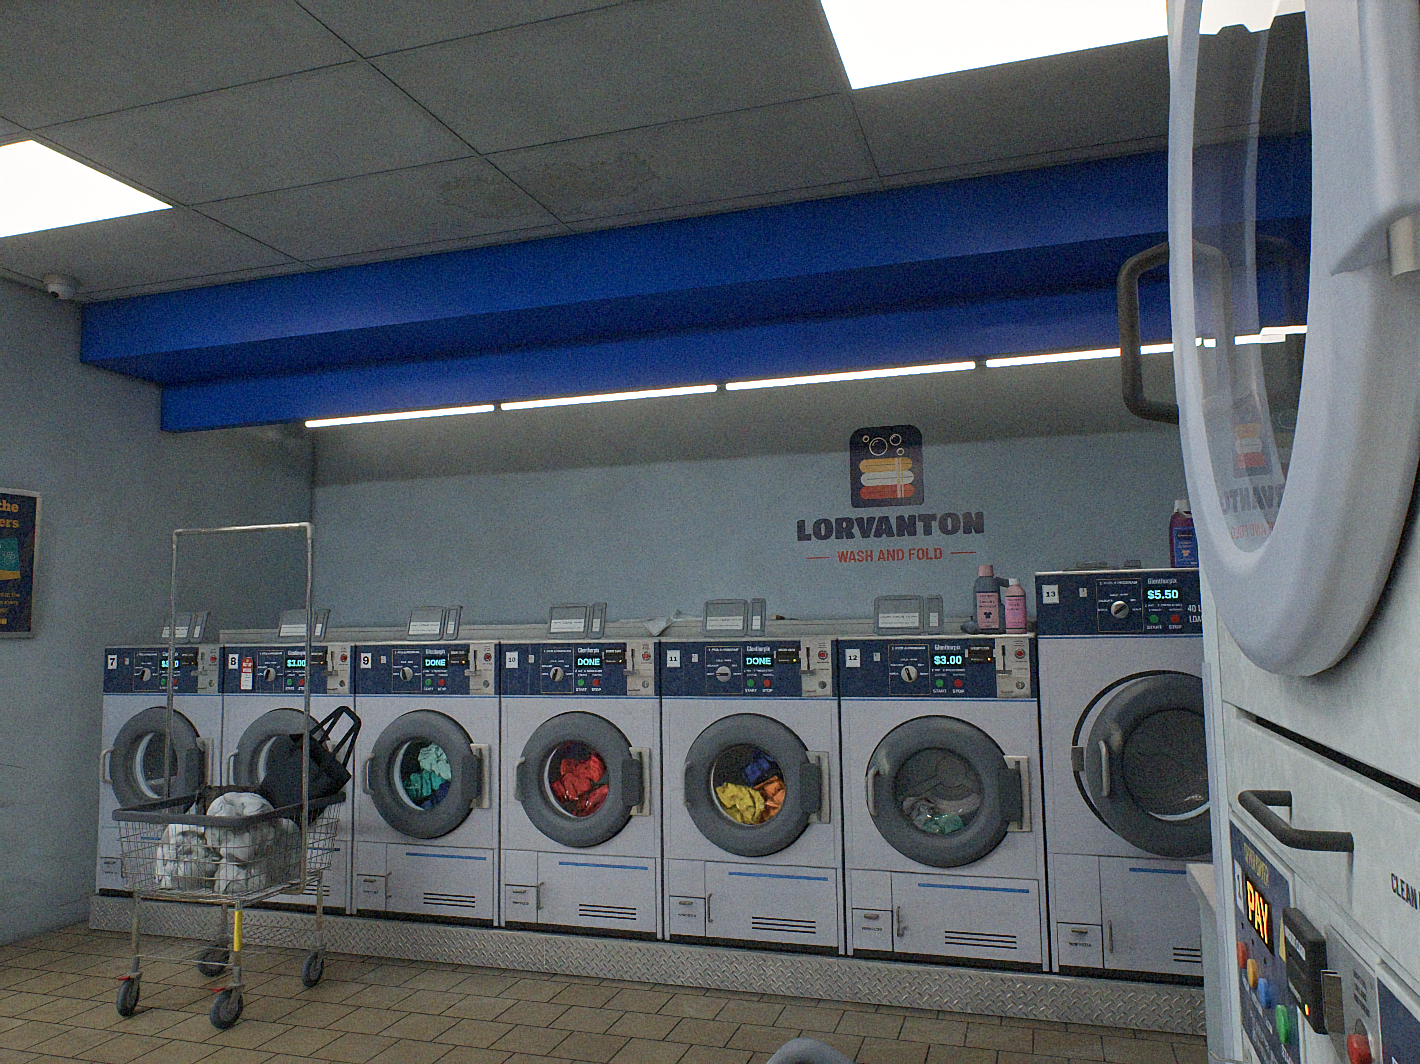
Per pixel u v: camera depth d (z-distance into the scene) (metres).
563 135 3.256
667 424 5.626
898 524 5.196
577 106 3.076
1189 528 3.588
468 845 4.048
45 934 4.490
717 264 3.869
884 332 4.131
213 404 5.137
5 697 4.390
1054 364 5.031
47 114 3.074
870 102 3.080
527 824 3.979
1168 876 3.283
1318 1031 0.696
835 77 2.928
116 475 4.967
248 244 4.127
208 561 5.492
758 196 3.734
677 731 3.826
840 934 3.582
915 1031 3.274
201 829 3.610
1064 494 4.966
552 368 4.574
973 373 5.146
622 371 4.469
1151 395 4.884
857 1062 3.050
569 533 5.750
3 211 3.755
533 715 4.010
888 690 3.603
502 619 5.833
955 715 3.527
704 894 3.743
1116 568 3.469
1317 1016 0.697
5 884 4.355
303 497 6.224
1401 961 0.538
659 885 3.797
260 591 5.848
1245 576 0.715
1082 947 3.342
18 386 4.507
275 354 4.730
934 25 2.677
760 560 5.401
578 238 4.058
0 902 4.331
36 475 4.570
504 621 5.828
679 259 3.918
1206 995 1.602
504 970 3.921
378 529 6.135
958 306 4.050
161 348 4.660
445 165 3.445
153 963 4.070
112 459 4.949
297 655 4.368
